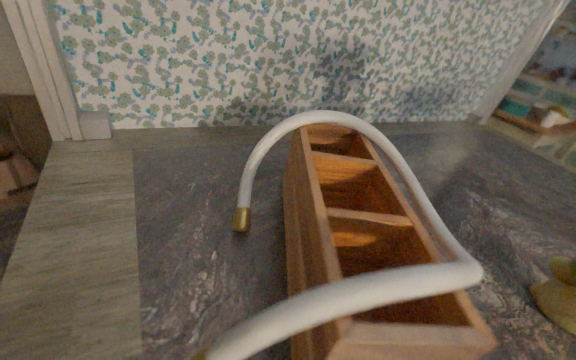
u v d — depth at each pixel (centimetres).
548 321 32.2
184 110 51.3
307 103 63.3
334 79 62.5
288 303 14.7
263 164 47.8
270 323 14.4
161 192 36.9
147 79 45.3
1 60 197.5
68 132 42.2
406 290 14.4
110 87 43.6
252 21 47.0
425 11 62.3
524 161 76.5
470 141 81.4
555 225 50.9
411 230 23.1
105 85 43.1
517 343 29.0
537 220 51.1
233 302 26.4
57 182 34.7
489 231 44.9
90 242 28.7
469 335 15.5
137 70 43.8
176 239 31.1
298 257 25.6
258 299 27.1
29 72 35.2
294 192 32.2
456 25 69.3
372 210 30.5
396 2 57.4
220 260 30.0
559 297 31.0
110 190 35.4
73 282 25.0
